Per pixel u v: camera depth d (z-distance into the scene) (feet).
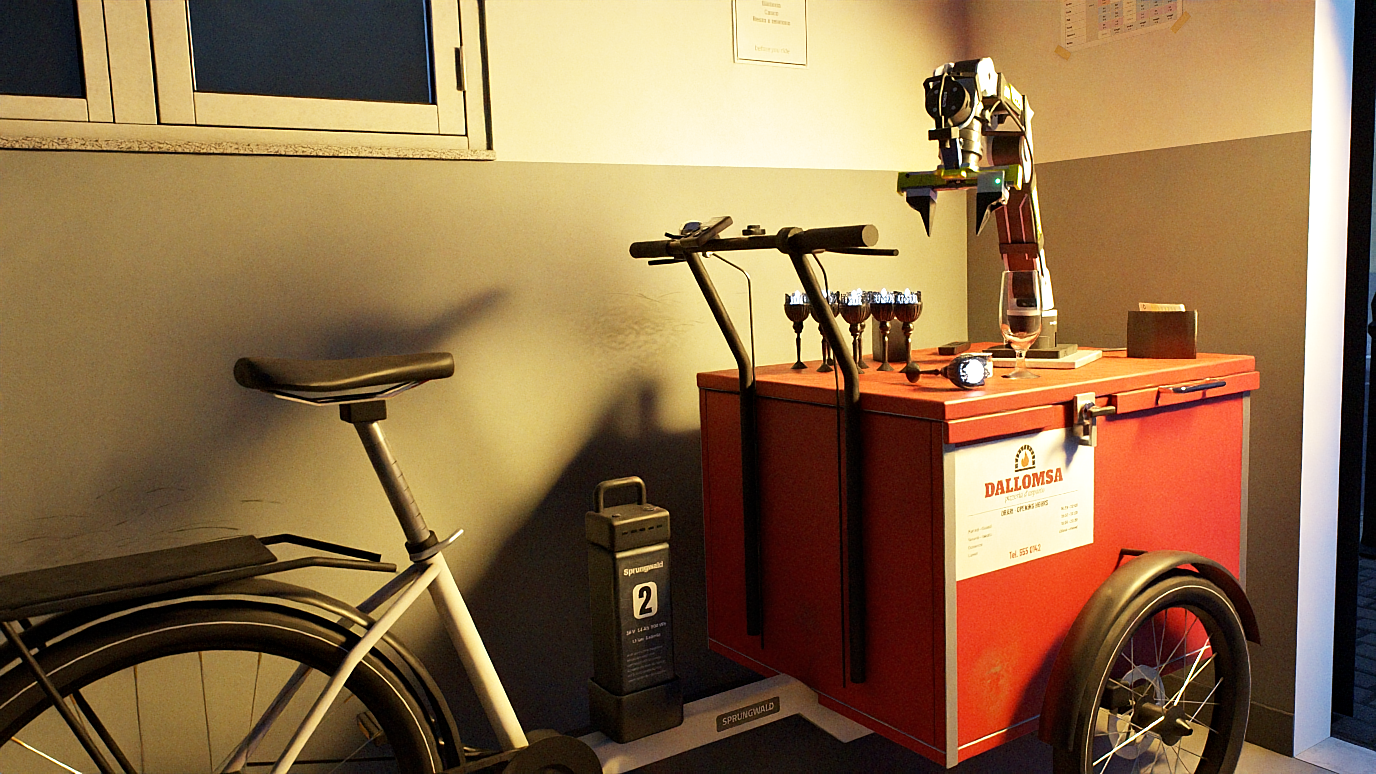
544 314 6.761
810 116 7.849
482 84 6.455
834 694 5.802
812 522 5.821
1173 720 5.595
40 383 5.256
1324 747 7.075
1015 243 6.190
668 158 7.190
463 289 6.446
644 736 5.182
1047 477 5.394
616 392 7.100
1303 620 6.901
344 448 6.117
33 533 5.287
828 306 5.203
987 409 5.069
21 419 5.223
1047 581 5.460
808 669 5.977
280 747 6.041
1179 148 7.227
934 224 8.655
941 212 8.689
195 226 5.593
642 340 7.183
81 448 5.376
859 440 5.378
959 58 8.672
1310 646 6.980
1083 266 7.953
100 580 3.852
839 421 5.464
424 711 4.656
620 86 6.943
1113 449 5.691
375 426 4.443
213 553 4.176
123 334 5.443
